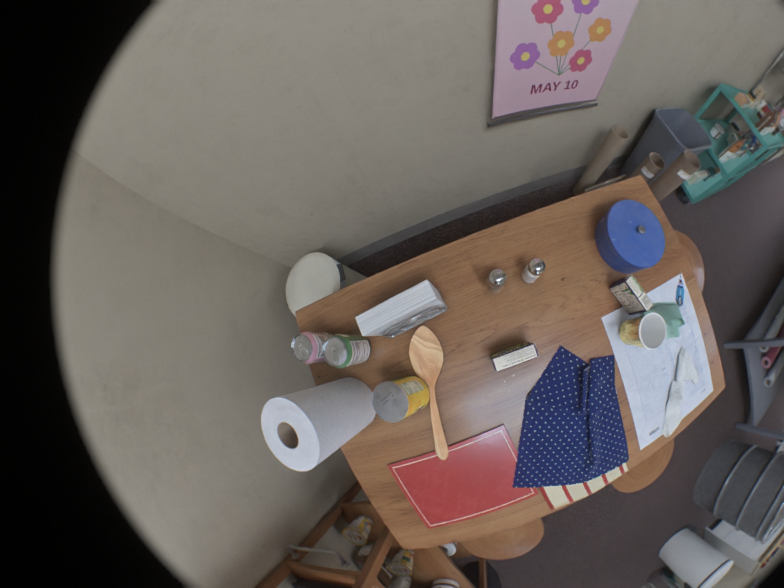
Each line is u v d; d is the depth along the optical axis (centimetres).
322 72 37.9
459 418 48.0
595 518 96.2
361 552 49.0
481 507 42.2
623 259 47.7
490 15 38.4
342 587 22.3
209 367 43.0
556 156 114.7
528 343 47.3
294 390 77.5
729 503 53.2
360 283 54.9
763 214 139.0
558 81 62.0
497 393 49.1
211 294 52.8
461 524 41.5
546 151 107.5
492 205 140.2
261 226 72.4
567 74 59.5
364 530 51.8
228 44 17.6
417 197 105.7
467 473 44.5
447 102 63.1
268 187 59.6
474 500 42.7
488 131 82.1
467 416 48.1
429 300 40.8
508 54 48.6
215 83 22.8
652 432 44.8
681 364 46.9
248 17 15.5
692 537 65.2
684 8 28.8
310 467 25.3
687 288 52.5
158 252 32.5
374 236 121.1
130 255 21.5
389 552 55.1
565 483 43.2
